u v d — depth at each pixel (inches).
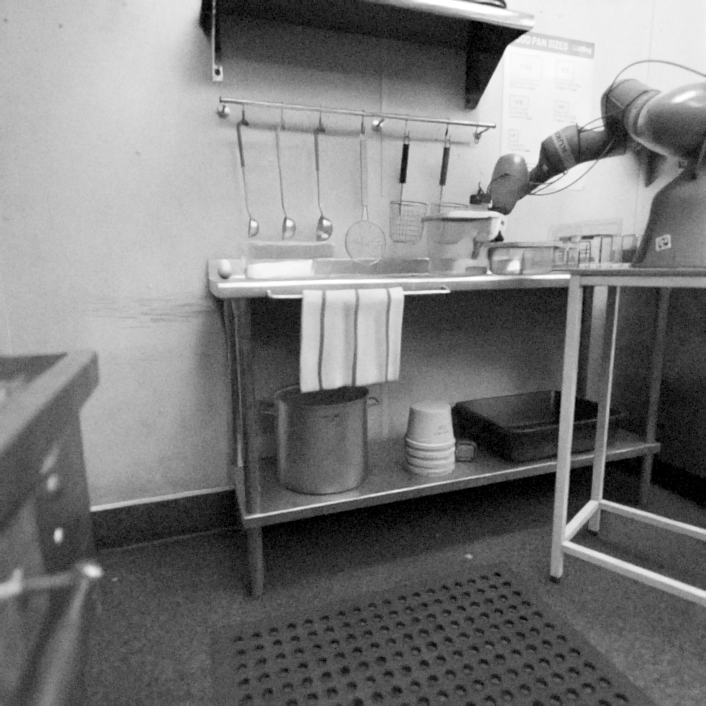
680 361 74.01
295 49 62.14
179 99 58.71
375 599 53.92
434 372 76.86
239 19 59.44
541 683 43.43
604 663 45.20
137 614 52.60
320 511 55.35
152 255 60.54
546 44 73.78
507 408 79.77
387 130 67.77
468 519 71.31
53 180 55.80
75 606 19.20
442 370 77.29
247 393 50.68
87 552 33.15
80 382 27.45
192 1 57.47
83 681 44.18
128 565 61.24
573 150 63.47
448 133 71.00
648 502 75.72
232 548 64.67
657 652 46.72
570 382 52.45
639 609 52.51
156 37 56.86
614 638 48.51
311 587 56.68
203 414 65.87
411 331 74.31
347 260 68.41
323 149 65.39
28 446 18.08
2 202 54.54
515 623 50.03
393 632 49.05
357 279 51.77
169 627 50.66
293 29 61.67
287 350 68.30
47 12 53.08
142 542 65.64
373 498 57.40
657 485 81.42
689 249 46.17
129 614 52.62
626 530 67.93
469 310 77.13
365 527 69.45
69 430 30.77
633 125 55.16
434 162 71.02
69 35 54.07
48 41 53.53
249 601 54.44
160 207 59.95
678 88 46.40
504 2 61.54
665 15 80.35
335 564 60.97
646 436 72.43
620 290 83.27
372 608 53.12
